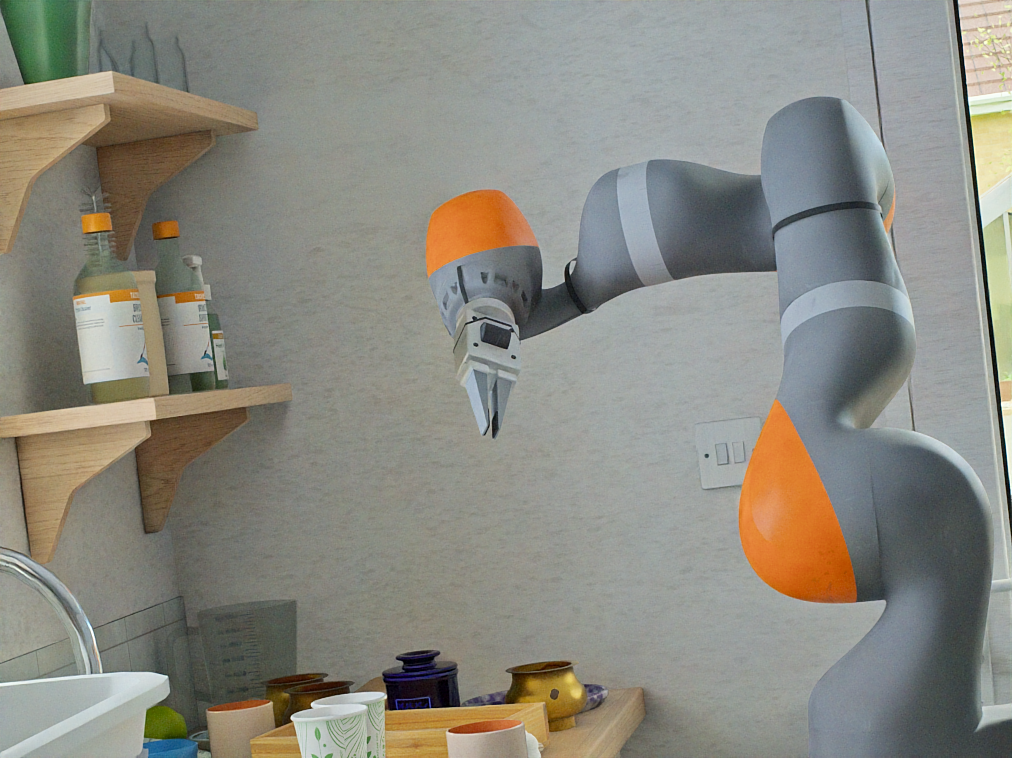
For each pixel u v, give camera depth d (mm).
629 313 3038
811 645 3018
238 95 3139
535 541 3094
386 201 3103
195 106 2854
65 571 2827
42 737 1417
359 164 3107
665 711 3071
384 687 2997
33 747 1380
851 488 2265
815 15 2949
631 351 3041
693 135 2998
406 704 2855
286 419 3162
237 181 3150
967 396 2946
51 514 2711
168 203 3176
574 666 3095
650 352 3036
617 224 2565
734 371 3012
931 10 2917
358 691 2990
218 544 3200
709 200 2558
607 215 2570
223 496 3193
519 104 3049
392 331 3116
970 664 2288
